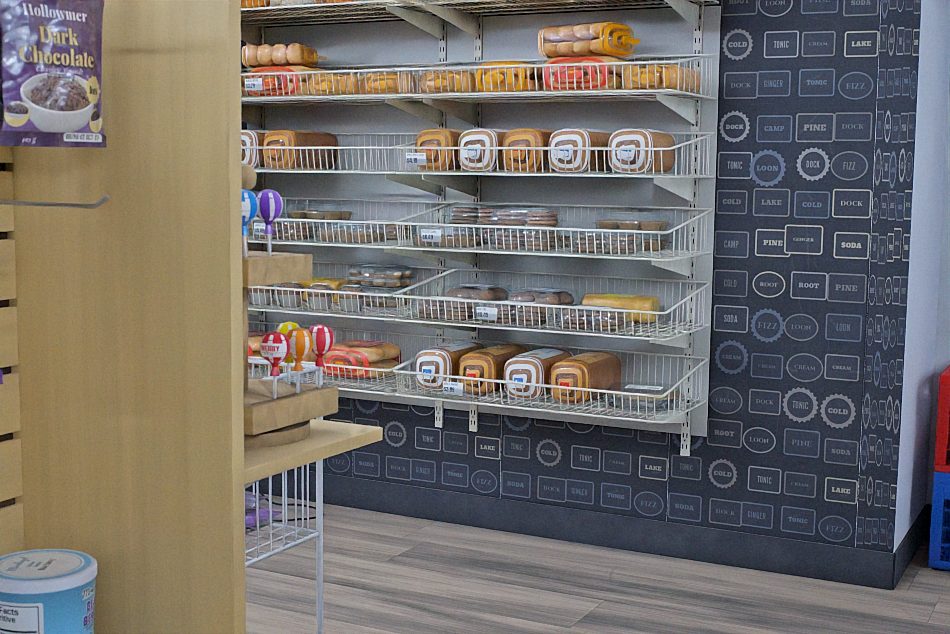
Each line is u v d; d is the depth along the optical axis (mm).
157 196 1335
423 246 3520
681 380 3331
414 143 3587
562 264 3721
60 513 1446
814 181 3371
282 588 3339
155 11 1313
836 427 3407
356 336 4074
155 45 1317
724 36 3443
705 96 3355
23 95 1240
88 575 1341
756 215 3451
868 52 3274
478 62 3766
